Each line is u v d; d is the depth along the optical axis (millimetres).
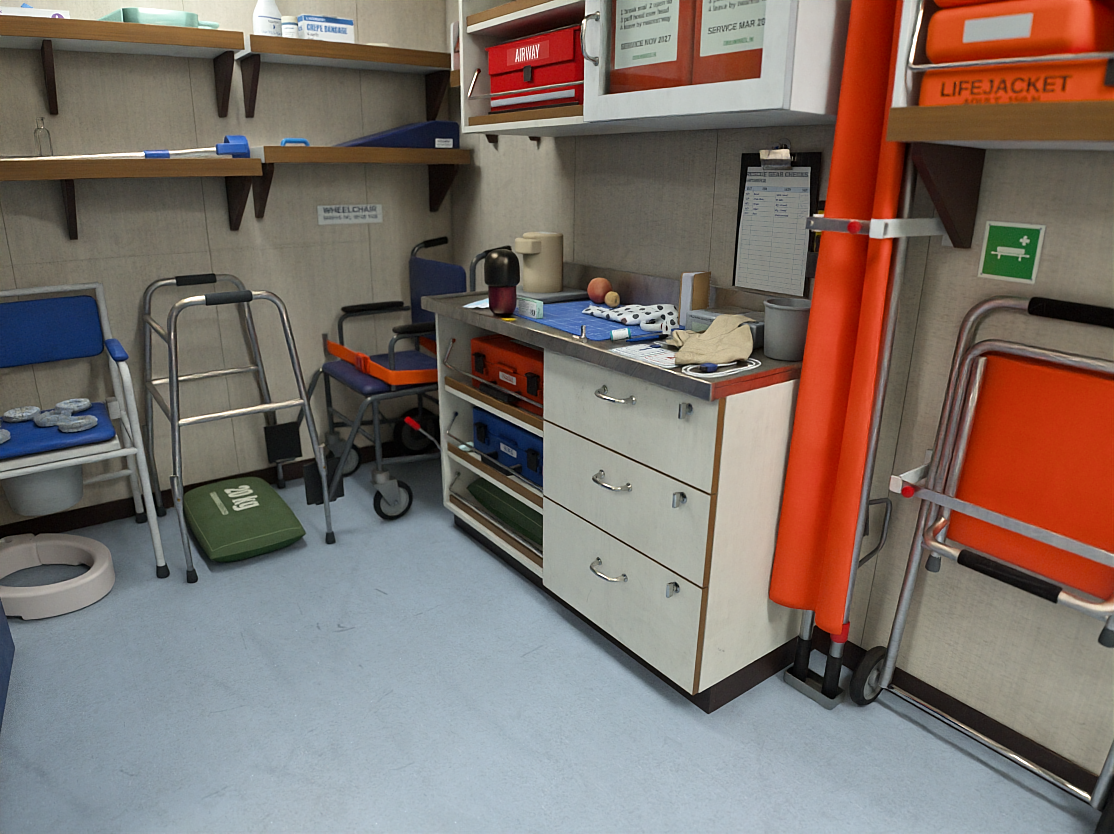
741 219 1826
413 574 2242
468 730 1608
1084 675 1366
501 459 2282
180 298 2494
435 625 1989
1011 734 1499
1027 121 1022
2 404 2250
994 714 1531
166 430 2580
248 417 2748
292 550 2370
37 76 2079
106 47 2081
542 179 2485
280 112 2526
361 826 1355
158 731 1574
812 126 1633
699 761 1526
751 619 1662
